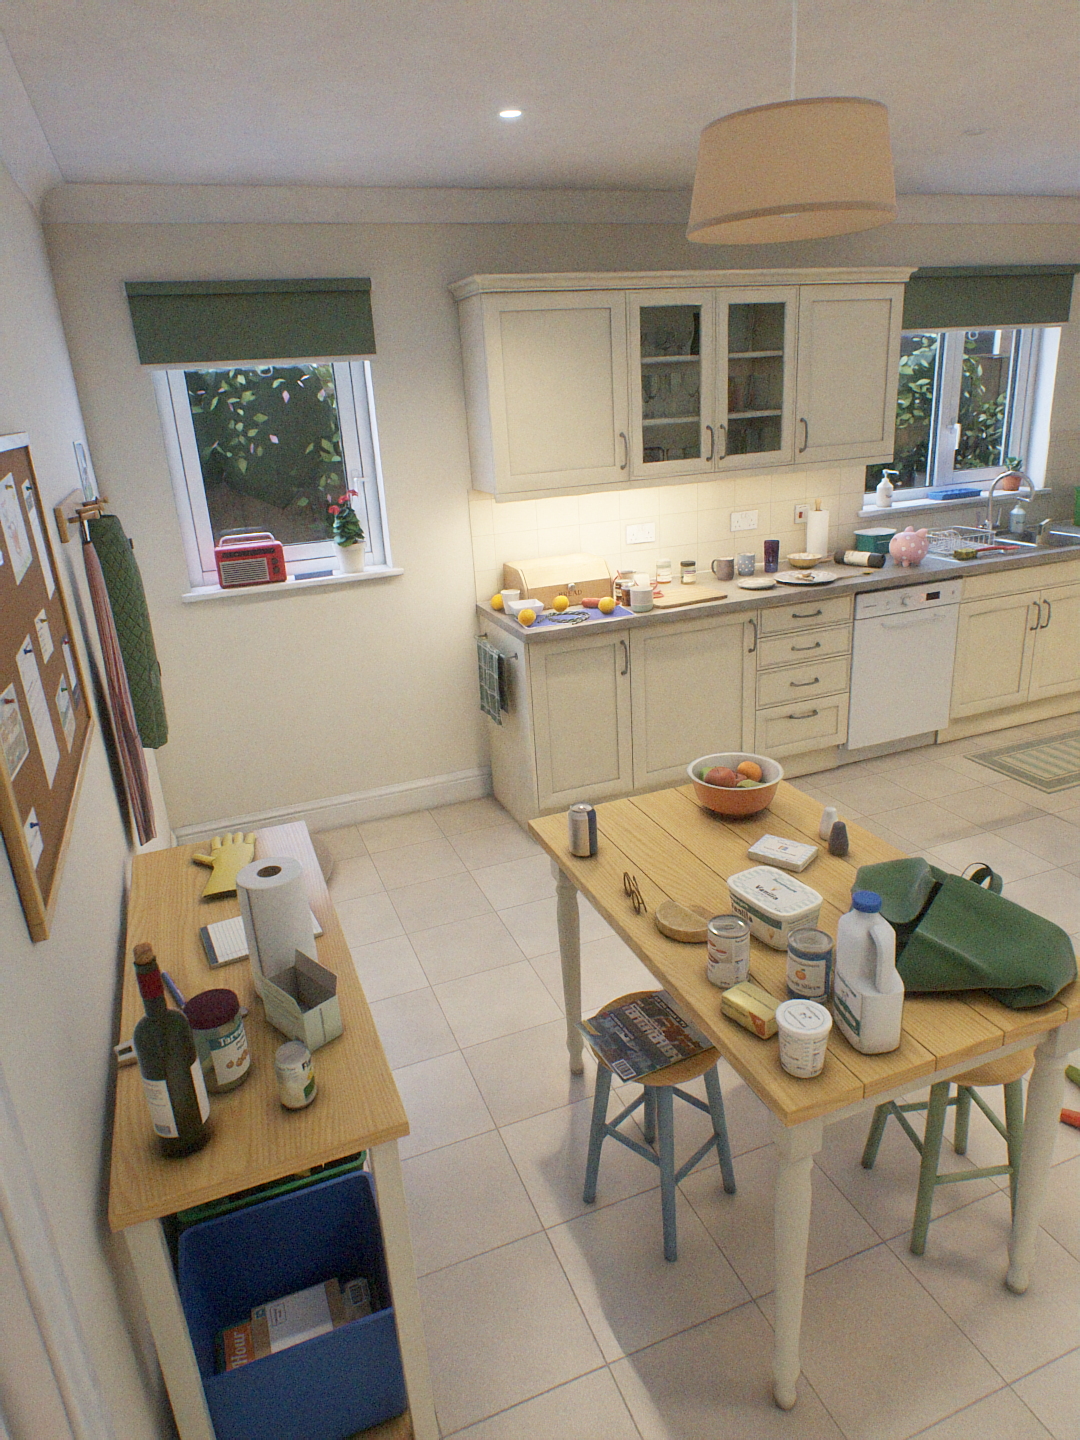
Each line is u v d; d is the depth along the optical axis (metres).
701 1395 1.713
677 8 1.895
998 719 4.673
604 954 3.055
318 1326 1.692
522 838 3.877
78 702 1.835
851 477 4.539
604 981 2.917
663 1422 1.673
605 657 3.685
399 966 3.058
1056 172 3.834
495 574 4.012
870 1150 2.151
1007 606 4.388
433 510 3.840
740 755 2.389
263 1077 1.428
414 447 3.737
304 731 3.912
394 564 3.846
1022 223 4.484
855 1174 2.162
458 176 3.250
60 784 1.485
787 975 1.616
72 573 2.215
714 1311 1.866
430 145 2.822
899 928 1.731
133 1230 1.233
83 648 2.164
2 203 2.183
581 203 3.673
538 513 4.003
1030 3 1.985
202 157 2.799
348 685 3.924
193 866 2.101
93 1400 0.990
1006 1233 1.994
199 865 2.104
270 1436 1.507
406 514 3.804
